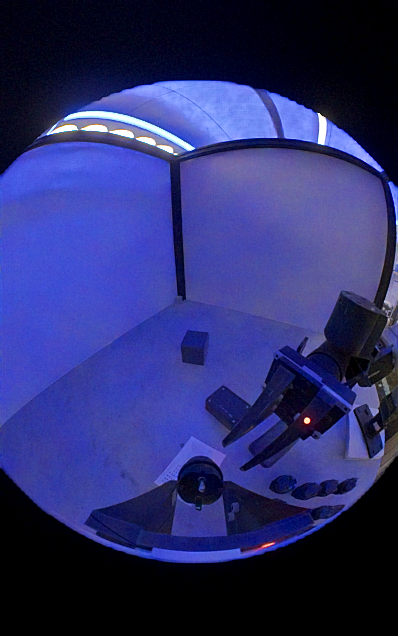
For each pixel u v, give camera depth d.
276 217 0.522
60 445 0.234
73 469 0.190
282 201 0.471
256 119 0.563
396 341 0.092
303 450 0.236
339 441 0.217
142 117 0.554
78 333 0.489
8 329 0.251
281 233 0.546
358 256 0.387
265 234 0.586
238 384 0.441
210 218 0.677
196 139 1.105
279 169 0.395
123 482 0.199
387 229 0.226
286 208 0.479
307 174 0.344
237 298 0.818
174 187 0.635
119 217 0.494
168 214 0.708
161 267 0.794
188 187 0.637
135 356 0.560
